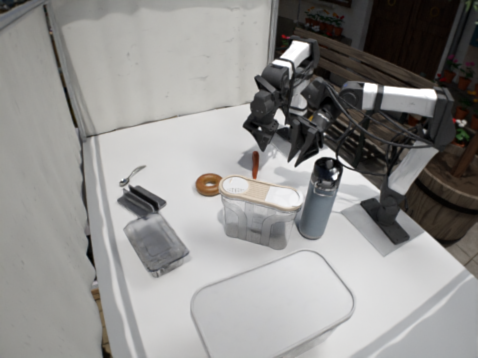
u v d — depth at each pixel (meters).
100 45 1.072
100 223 0.875
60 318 0.415
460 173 1.560
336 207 0.972
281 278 0.570
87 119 1.231
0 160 0.347
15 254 0.325
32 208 0.438
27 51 0.601
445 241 1.637
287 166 1.140
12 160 0.403
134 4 1.029
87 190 0.991
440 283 0.735
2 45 0.421
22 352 0.248
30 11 0.539
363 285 0.738
